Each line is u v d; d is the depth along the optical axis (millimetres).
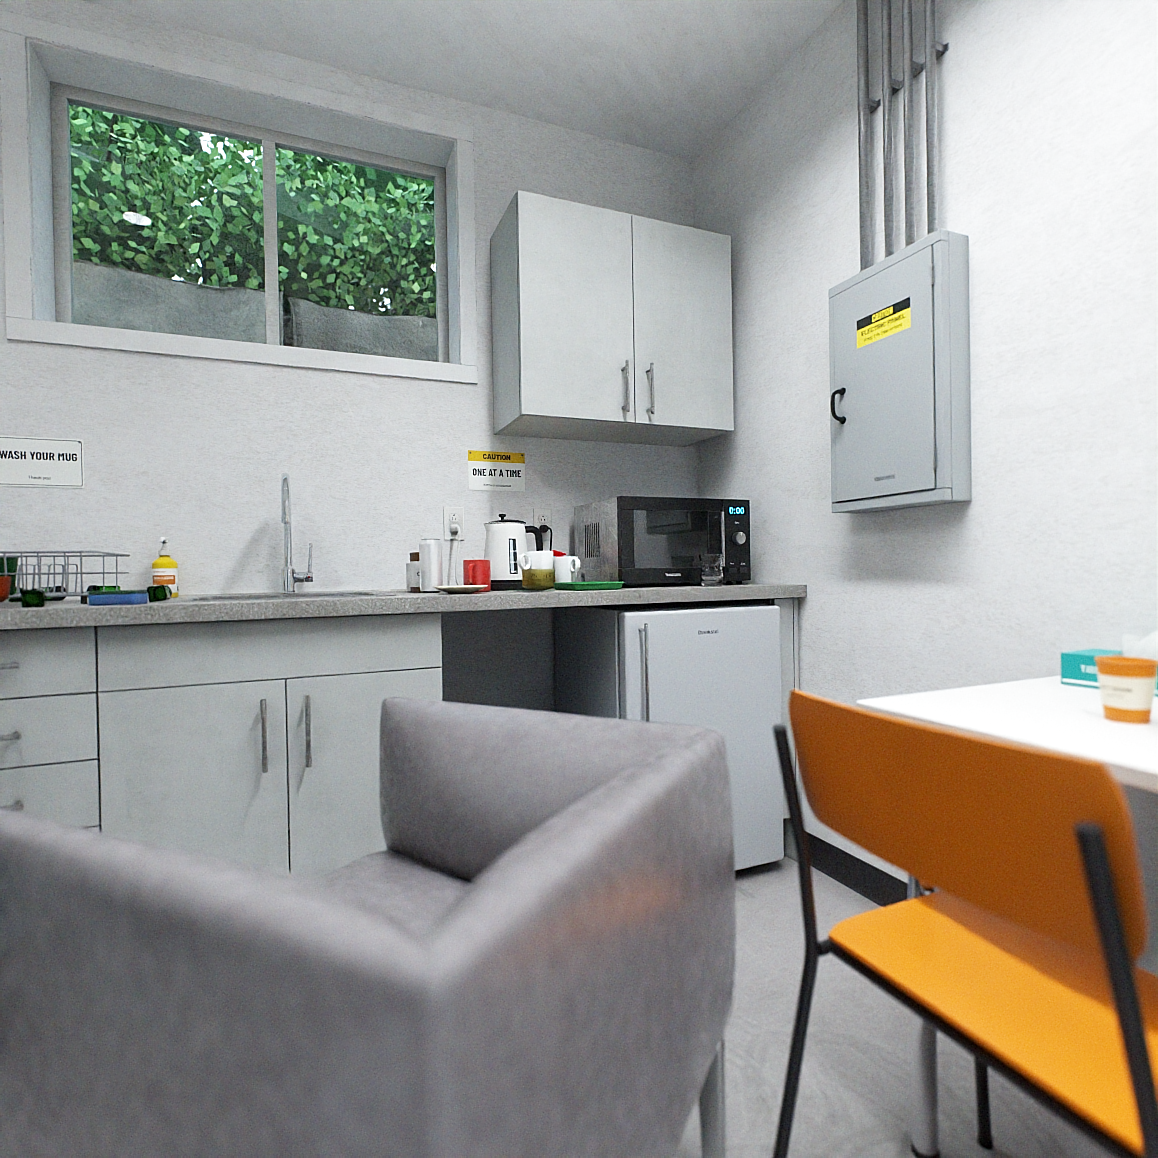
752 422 2347
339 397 2146
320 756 1577
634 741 1001
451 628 2289
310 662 1569
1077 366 1361
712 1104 1000
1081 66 1343
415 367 2228
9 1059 627
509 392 2156
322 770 1579
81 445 1877
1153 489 1243
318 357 2110
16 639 1352
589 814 655
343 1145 419
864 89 1801
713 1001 868
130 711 1429
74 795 1390
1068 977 842
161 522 1954
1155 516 1241
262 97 2064
